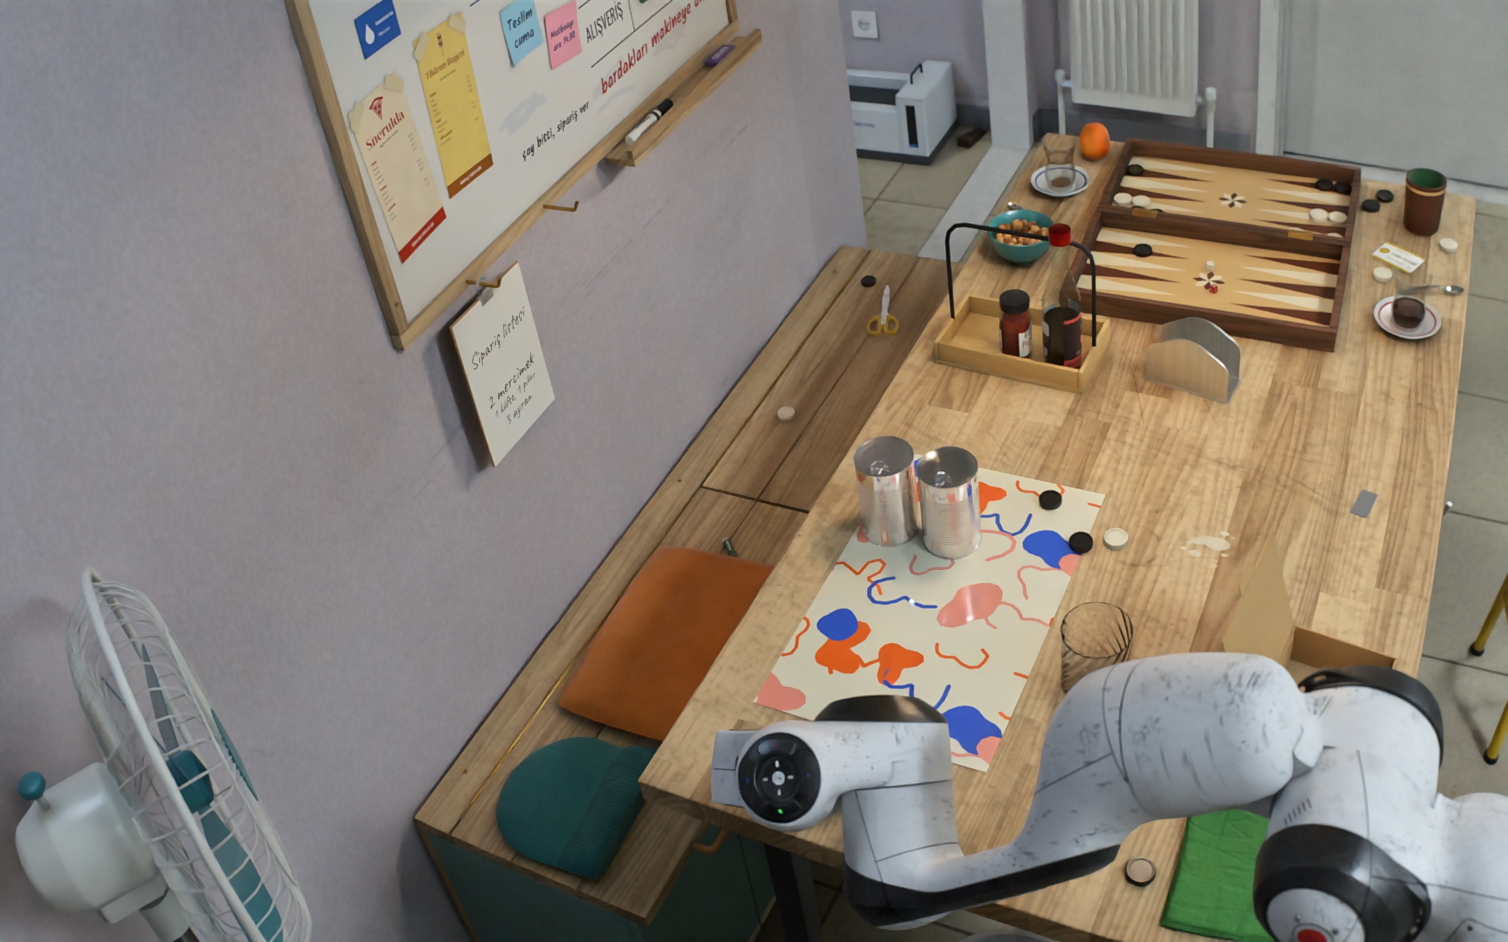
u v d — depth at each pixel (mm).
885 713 1106
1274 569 1405
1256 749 851
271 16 1456
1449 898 811
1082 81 3778
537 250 1986
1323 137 3676
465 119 1770
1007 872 1004
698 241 2389
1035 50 3899
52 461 1308
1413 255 2016
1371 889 785
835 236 2886
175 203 1392
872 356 2568
